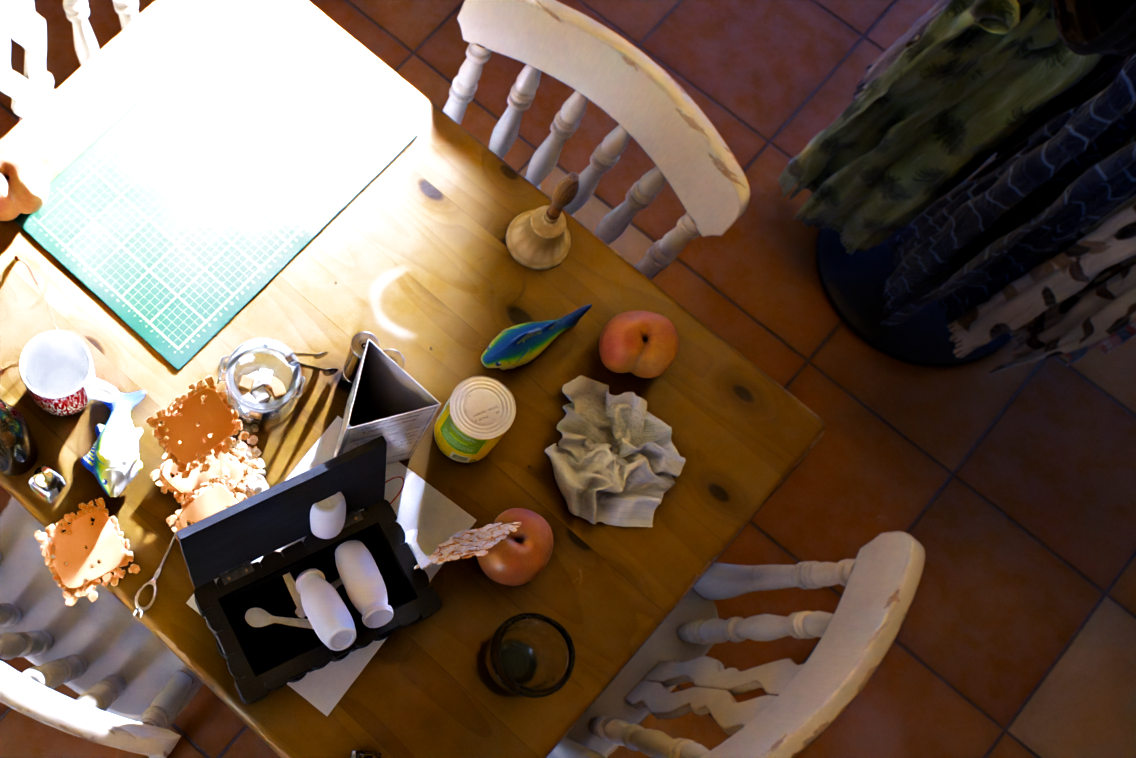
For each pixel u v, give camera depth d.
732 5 2.488
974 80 1.788
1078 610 2.165
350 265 1.514
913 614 2.164
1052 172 1.638
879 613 1.312
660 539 1.424
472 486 1.441
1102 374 2.281
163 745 1.280
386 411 1.387
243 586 1.350
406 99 1.575
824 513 2.212
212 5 1.611
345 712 1.373
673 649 1.700
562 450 1.451
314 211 1.531
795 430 1.458
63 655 1.698
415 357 1.483
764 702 1.382
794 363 2.287
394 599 1.387
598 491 1.420
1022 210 1.855
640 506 1.420
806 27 2.474
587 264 1.515
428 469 1.446
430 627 1.397
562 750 1.562
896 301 2.007
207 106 1.569
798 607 2.167
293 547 1.361
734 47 2.462
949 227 1.843
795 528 2.205
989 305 1.913
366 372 1.342
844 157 2.099
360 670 1.384
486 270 1.513
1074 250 1.717
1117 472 2.231
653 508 1.420
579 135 2.411
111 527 1.415
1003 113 1.794
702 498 1.437
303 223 1.526
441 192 1.540
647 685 1.661
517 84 1.608
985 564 2.187
